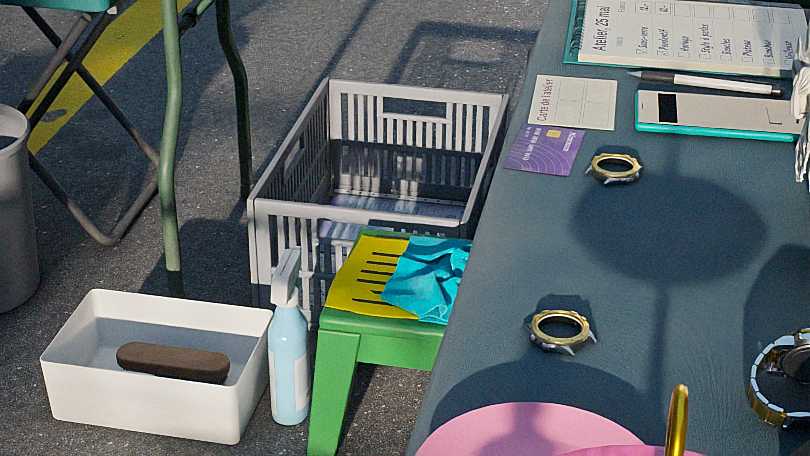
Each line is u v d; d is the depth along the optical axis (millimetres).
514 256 975
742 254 978
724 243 991
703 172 1089
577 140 1135
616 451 576
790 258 974
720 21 1351
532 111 1184
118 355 2052
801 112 922
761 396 796
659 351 872
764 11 1377
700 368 856
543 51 1306
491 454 776
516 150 1117
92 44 2509
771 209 1037
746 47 1293
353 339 1802
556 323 899
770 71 1251
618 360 864
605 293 932
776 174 1087
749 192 1061
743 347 877
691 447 788
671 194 1057
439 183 2545
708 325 898
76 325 2044
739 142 1137
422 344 1790
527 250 982
